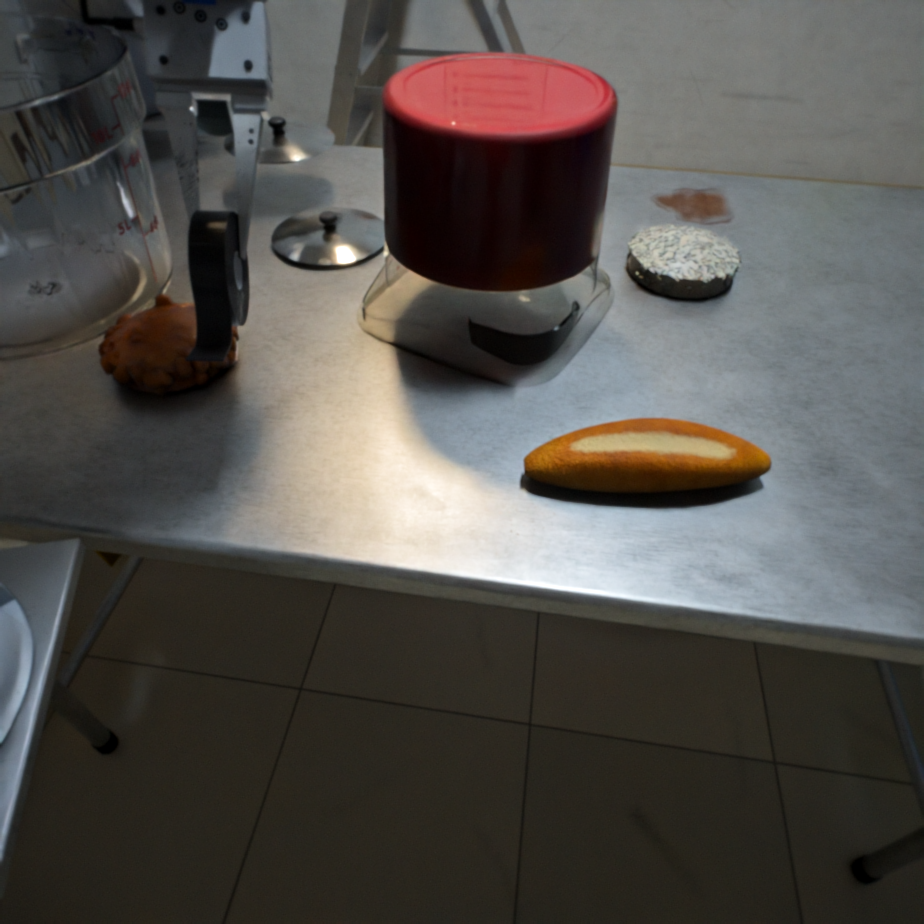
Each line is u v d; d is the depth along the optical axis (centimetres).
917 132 221.8
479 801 101.6
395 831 98.5
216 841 97.3
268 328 64.4
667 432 48.7
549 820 99.9
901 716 90.6
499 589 44.8
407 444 53.7
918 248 77.1
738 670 117.0
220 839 97.5
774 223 80.9
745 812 101.0
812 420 56.3
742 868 95.9
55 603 41.7
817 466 52.6
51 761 104.7
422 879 94.3
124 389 57.9
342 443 53.6
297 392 57.9
